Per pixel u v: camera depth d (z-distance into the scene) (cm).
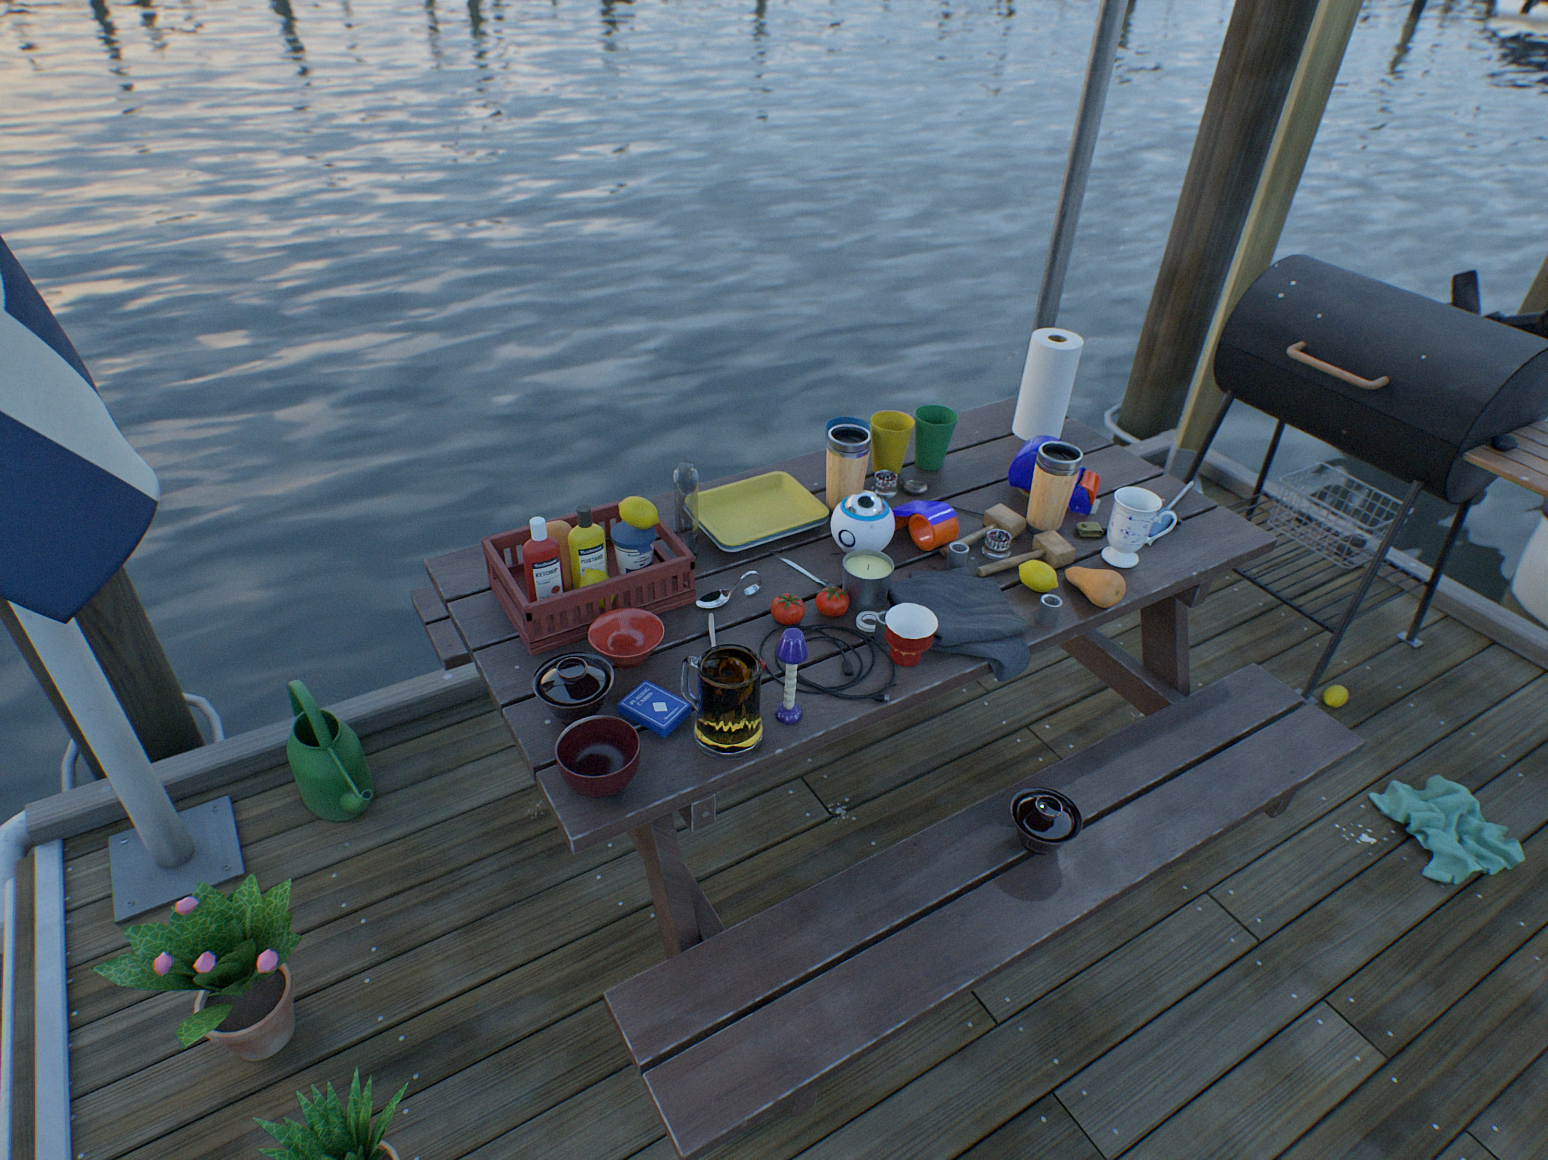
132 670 219.2
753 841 216.3
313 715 204.3
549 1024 181.8
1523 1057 183.4
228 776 221.9
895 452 200.6
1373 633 284.4
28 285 135.2
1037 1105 172.9
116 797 210.7
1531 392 218.5
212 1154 161.3
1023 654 162.1
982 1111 171.6
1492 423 216.3
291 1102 168.3
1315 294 240.5
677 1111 128.6
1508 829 227.5
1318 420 242.4
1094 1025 185.1
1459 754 246.4
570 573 166.4
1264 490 334.3
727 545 177.0
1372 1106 175.0
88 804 208.7
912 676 155.9
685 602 167.6
